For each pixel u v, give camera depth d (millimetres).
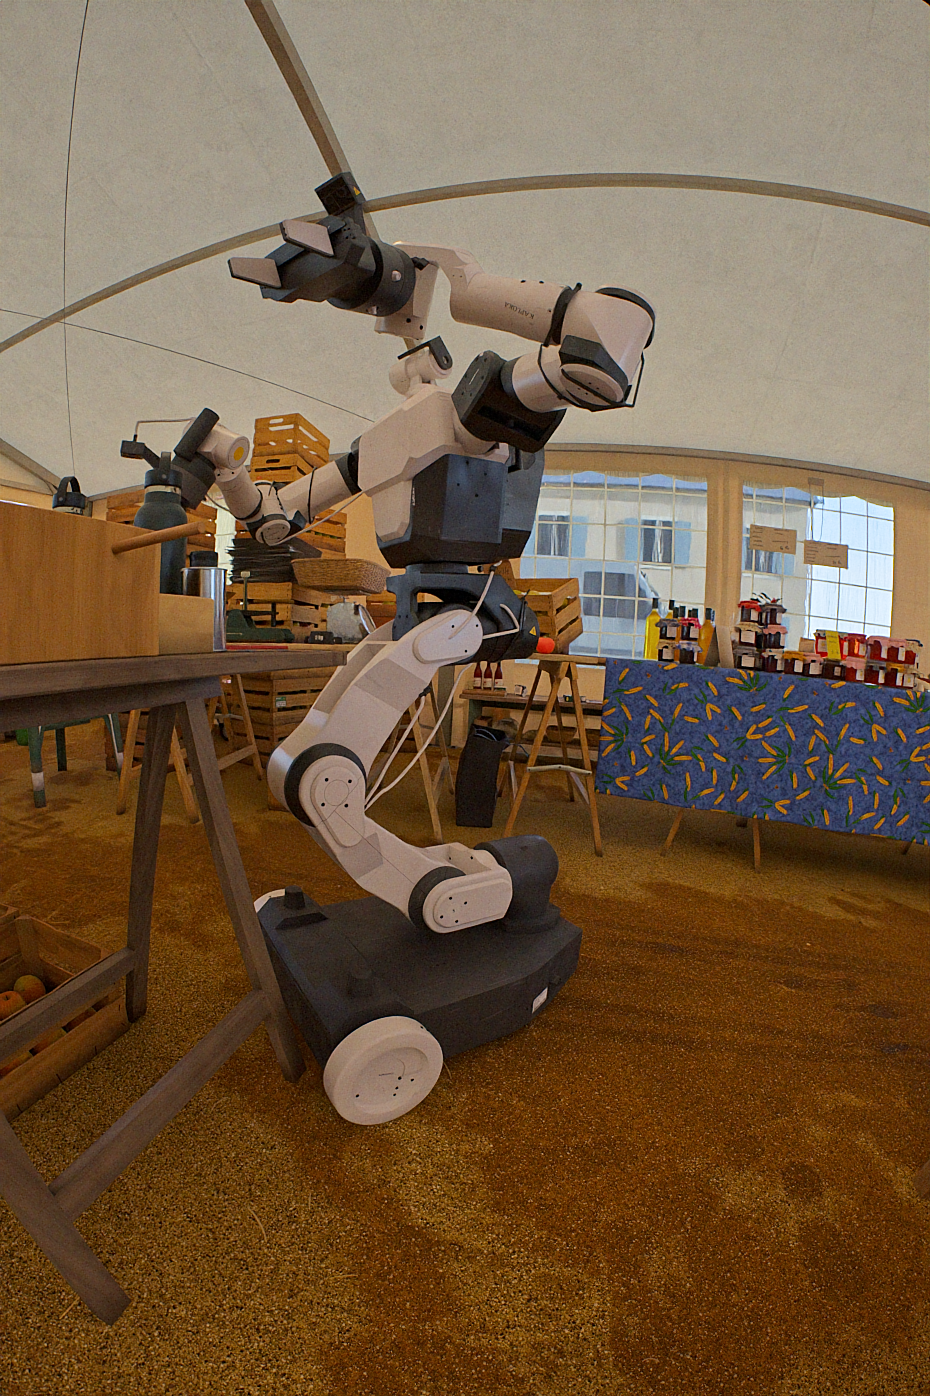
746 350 2398
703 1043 1014
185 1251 539
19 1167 401
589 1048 1027
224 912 1539
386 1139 792
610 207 1777
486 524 929
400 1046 805
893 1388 265
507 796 2955
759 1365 360
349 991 872
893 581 3144
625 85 1170
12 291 2253
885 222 1350
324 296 480
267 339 2895
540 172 1673
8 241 1878
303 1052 994
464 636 967
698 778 1930
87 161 1519
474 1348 441
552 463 3750
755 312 2123
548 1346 438
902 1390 257
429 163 1691
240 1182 674
